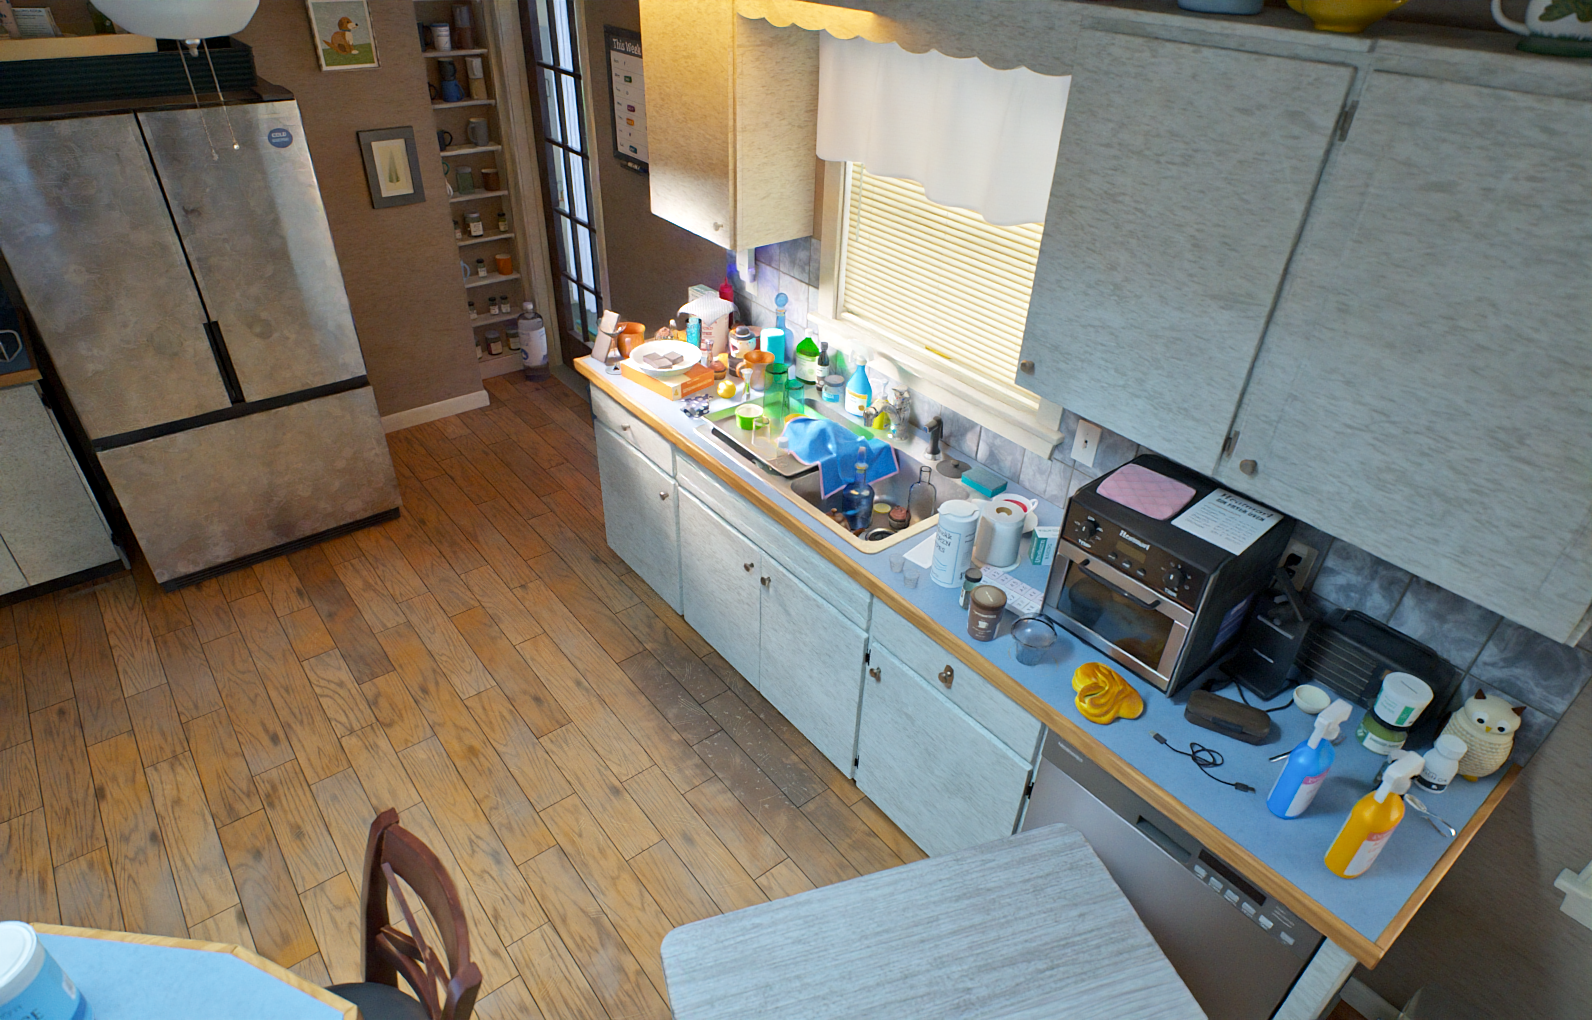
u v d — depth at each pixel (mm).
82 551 3389
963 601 2145
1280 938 1649
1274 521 1835
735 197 2733
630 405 2987
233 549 3510
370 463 3690
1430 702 1812
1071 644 2073
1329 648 1934
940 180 2337
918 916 1670
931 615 2140
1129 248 1757
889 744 2487
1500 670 1787
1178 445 1819
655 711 3084
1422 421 1458
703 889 2542
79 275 2813
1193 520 1828
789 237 2924
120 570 3592
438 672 3200
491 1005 2261
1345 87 1385
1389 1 1345
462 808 2736
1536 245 1270
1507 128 1251
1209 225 1620
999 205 2213
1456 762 1716
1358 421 1535
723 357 3243
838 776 2884
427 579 3621
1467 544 1468
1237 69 1496
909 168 2474
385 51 3788
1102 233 1791
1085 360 1924
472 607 3491
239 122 2885
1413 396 1456
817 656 2633
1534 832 1849
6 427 3067
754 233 2830
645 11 2736
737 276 3389
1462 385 1397
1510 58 1229
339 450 3586
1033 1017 1526
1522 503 1388
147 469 3190
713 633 3148
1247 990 1758
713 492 2801
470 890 2515
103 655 3212
